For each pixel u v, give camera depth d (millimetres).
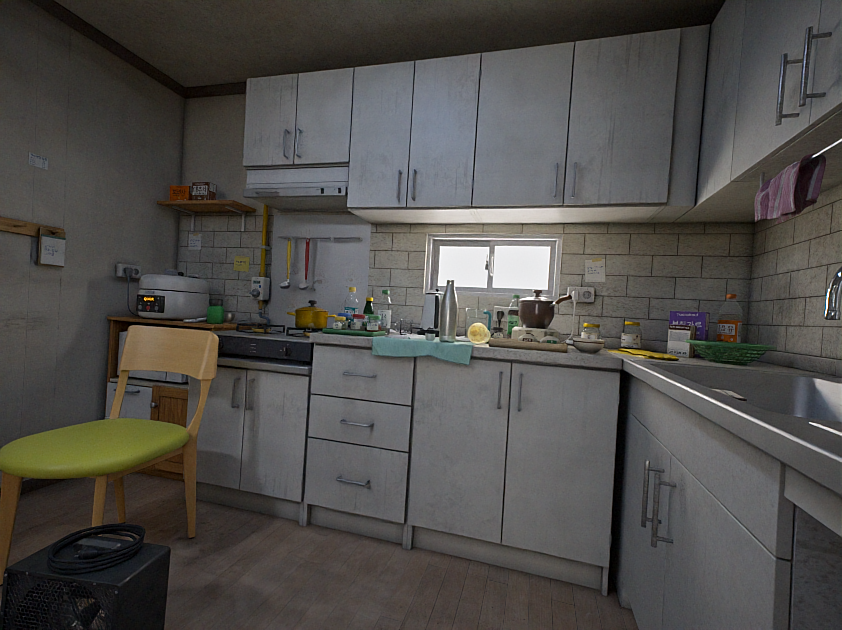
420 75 1938
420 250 2262
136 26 2103
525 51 1809
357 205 2021
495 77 1843
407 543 1694
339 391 1760
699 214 1763
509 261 2196
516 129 1816
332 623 1283
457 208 1907
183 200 2459
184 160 2712
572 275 2047
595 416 1484
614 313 1994
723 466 731
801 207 1118
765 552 594
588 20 1857
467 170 1874
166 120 2592
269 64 2341
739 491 673
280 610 1324
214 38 2148
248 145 2195
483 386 1593
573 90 1754
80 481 2149
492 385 1584
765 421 558
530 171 1799
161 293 2206
